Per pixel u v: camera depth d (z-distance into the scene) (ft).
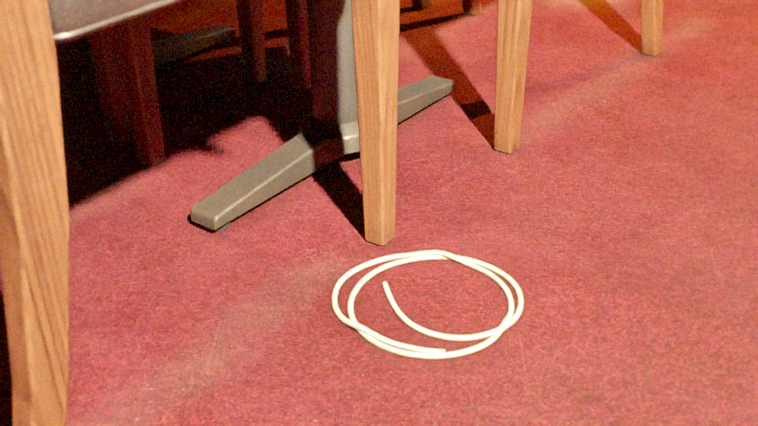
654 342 3.154
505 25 4.124
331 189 4.164
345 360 3.110
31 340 2.333
